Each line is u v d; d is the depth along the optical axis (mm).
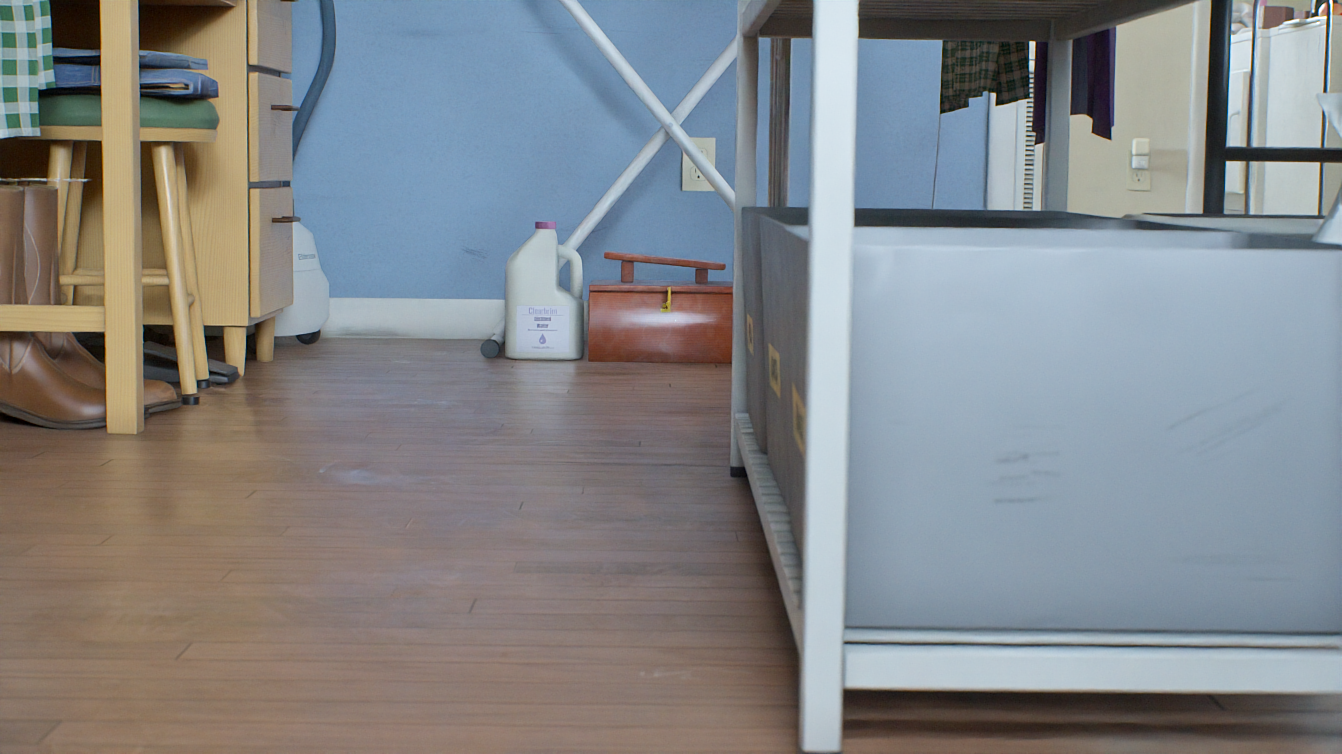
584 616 1705
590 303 3881
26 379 2841
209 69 3476
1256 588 1309
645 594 1796
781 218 2038
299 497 2287
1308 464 1297
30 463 2514
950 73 2910
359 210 4344
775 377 1852
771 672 1525
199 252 3508
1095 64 2527
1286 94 7382
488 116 4326
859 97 4328
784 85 2715
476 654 1569
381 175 4337
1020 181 4349
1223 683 1277
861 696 1459
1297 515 1302
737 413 2457
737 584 1844
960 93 2849
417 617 1693
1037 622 1312
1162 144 5757
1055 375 1288
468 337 4360
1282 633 1316
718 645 1609
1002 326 1283
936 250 1275
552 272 3887
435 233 4350
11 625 1645
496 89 4320
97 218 3500
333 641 1605
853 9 1227
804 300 1385
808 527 1260
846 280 1244
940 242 1652
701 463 2588
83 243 3505
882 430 1293
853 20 1228
